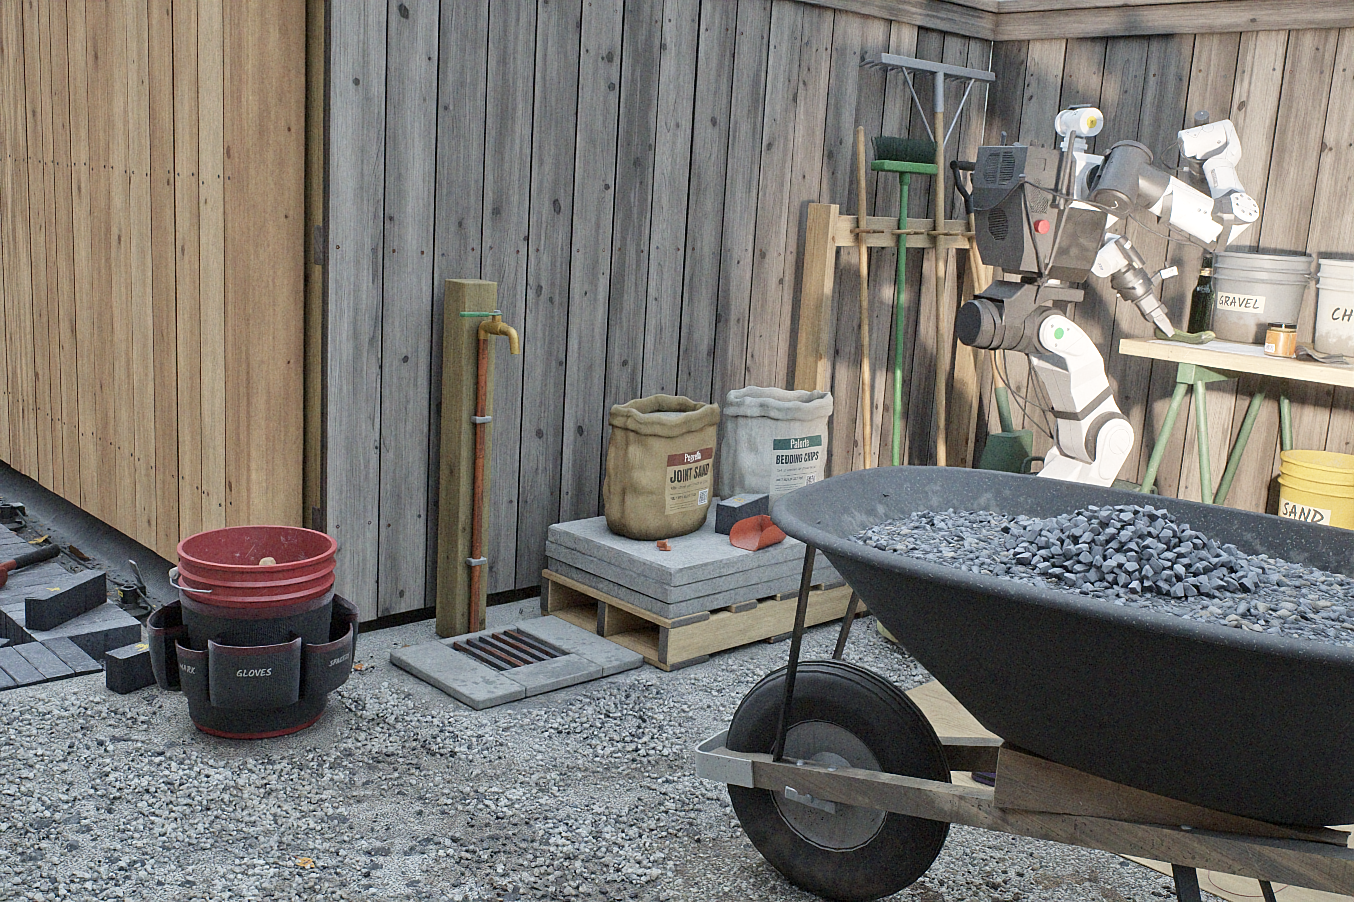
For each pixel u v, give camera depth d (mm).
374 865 2188
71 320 3921
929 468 2256
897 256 4360
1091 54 4235
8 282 4317
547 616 3392
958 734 2863
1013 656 1670
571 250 3428
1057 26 4295
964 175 4525
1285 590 1756
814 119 3965
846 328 4248
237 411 3045
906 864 2065
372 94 2962
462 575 3211
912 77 4241
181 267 3322
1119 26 4140
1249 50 3874
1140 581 1726
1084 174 3117
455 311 3105
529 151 3281
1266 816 1610
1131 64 4140
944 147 4421
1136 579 1721
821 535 1770
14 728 2615
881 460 4503
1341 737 1503
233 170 2949
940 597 1691
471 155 3169
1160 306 3491
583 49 3335
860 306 3994
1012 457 4277
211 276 3199
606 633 3295
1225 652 1502
